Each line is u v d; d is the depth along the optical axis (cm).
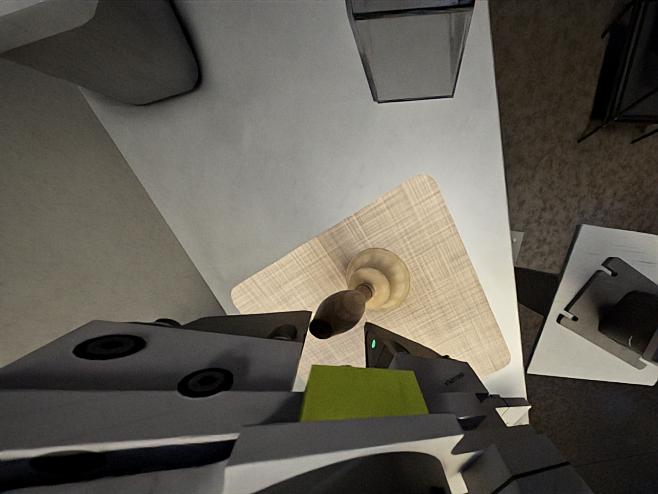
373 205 21.9
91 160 26.3
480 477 5.9
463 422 6.9
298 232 22.8
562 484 5.6
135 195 29.7
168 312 30.0
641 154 102.4
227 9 16.7
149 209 30.9
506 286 25.6
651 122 85.5
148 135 19.5
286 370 5.4
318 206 22.0
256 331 6.7
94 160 26.5
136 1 13.4
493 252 24.0
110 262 25.7
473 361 29.3
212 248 23.3
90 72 14.7
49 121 23.8
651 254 29.9
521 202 109.1
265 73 18.1
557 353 35.7
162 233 31.7
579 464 187.3
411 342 11.5
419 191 21.5
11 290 19.2
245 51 17.6
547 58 89.1
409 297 25.7
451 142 20.2
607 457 184.6
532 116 96.1
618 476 194.7
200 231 22.6
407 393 5.1
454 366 9.2
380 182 21.3
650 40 76.4
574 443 177.1
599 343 34.0
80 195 24.7
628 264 29.3
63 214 23.1
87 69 14.5
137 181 30.3
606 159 102.8
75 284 22.7
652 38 76.2
